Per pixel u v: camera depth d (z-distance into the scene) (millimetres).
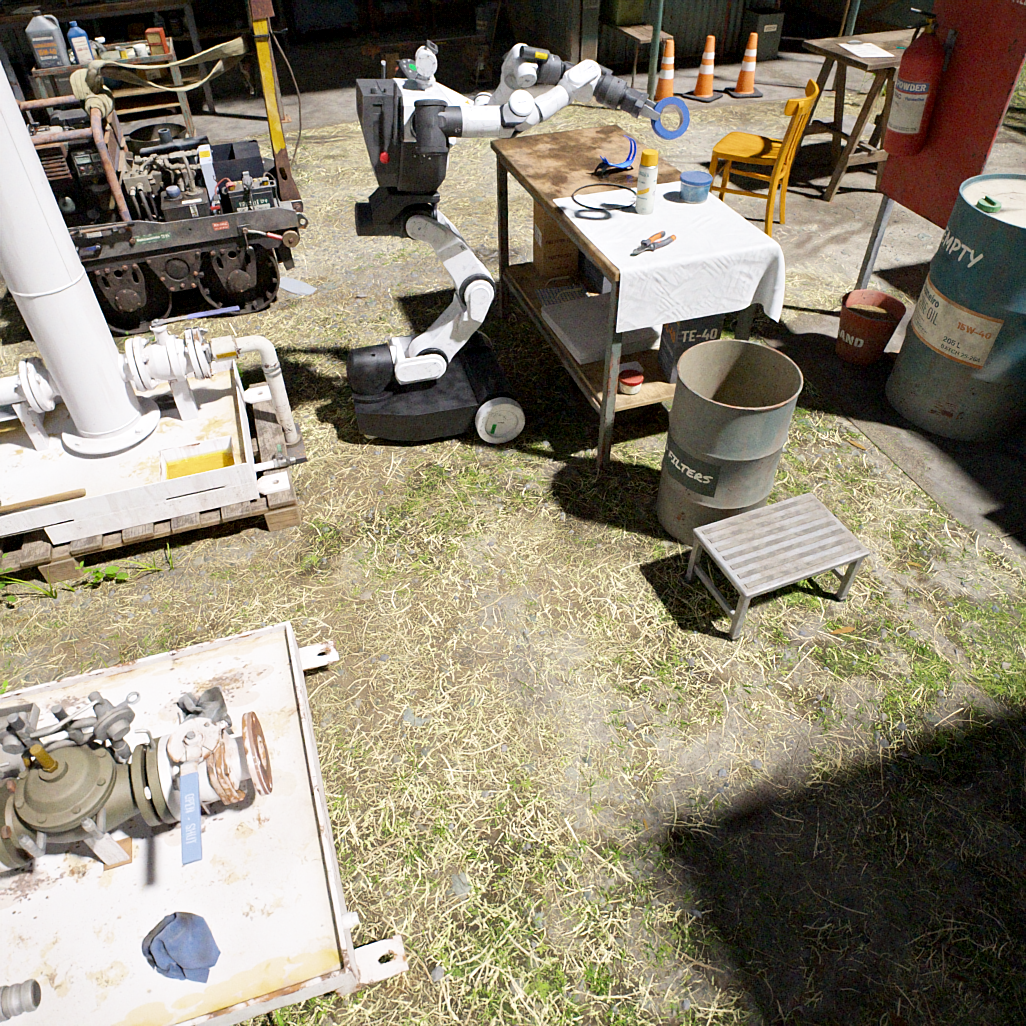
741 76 6380
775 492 2923
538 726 2235
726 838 1990
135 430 2773
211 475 2621
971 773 2101
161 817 1635
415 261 4337
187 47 8036
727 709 2264
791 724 2224
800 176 5176
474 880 1926
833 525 2463
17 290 2342
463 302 2925
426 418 3054
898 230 4563
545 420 3265
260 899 1715
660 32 6308
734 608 2533
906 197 3281
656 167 2618
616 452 3112
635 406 2889
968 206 2699
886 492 2921
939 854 1945
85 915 1690
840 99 4944
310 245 4501
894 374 3290
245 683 2127
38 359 2644
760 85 6679
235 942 1650
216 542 2782
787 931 1824
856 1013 1695
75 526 2579
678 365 2451
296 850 1794
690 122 5990
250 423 3289
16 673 2387
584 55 6549
